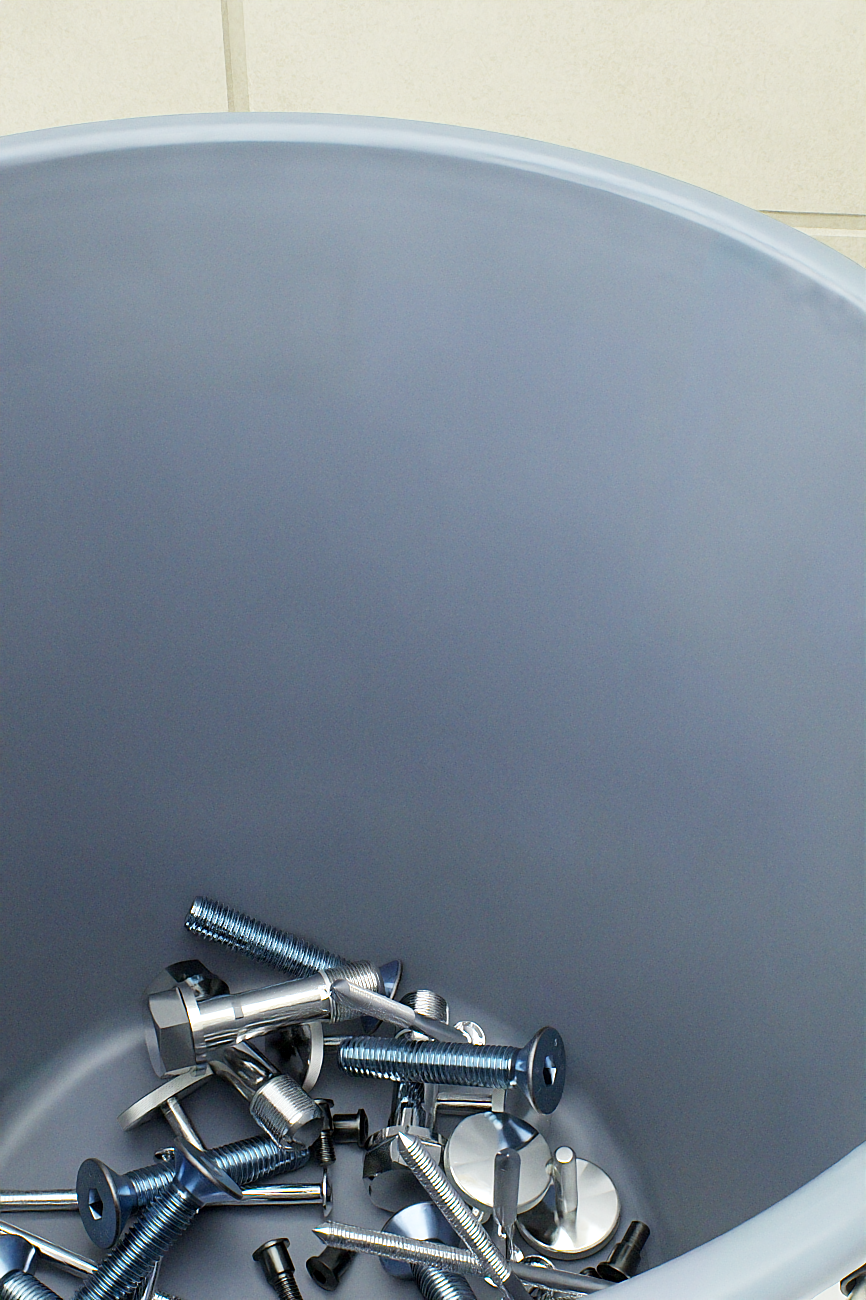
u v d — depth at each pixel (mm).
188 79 968
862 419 379
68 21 950
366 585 494
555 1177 505
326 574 493
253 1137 521
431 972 565
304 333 449
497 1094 518
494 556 476
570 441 446
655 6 923
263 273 439
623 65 946
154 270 435
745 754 446
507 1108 517
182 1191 489
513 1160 425
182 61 961
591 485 449
